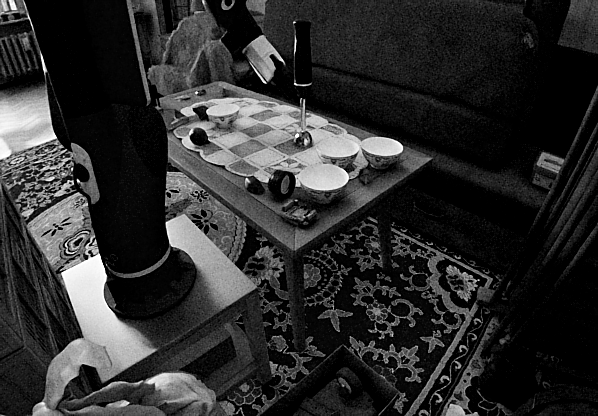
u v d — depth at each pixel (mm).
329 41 1472
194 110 1262
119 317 632
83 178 498
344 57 1441
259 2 2583
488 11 990
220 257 776
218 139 1126
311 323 1129
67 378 242
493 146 1157
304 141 1058
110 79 446
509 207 1107
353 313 1160
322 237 744
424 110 1270
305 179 840
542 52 1017
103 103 471
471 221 1255
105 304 656
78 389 466
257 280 1288
